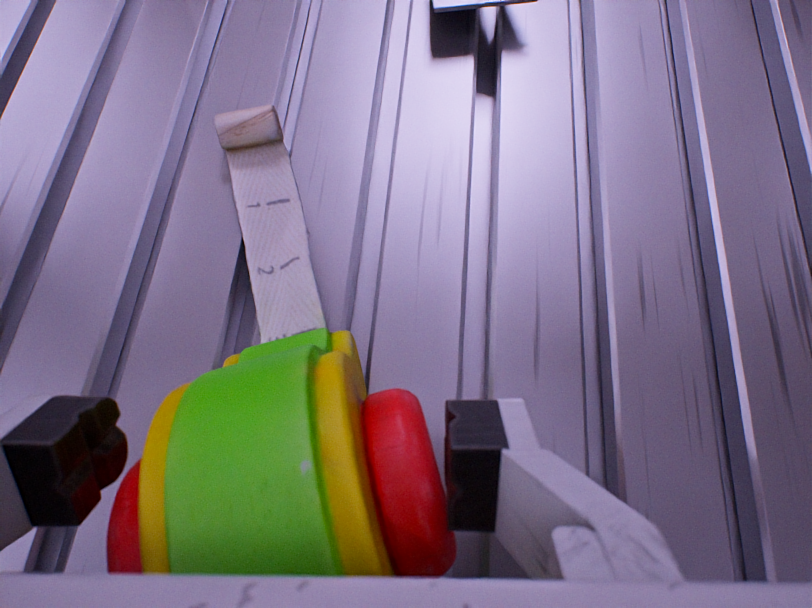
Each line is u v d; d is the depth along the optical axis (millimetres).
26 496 87
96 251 170
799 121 189
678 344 157
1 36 207
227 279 166
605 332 163
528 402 151
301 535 78
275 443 84
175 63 201
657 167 181
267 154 180
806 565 134
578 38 220
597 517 66
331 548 79
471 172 182
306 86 196
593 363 167
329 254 169
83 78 198
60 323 161
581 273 179
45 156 185
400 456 95
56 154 185
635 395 151
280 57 201
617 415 150
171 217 175
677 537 137
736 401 153
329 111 191
